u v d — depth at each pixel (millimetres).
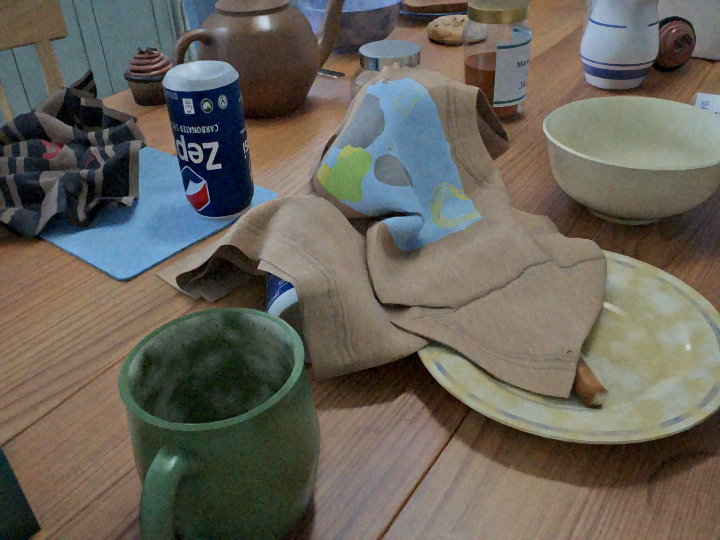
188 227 576
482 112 586
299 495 309
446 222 526
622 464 354
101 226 585
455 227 520
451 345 403
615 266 472
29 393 418
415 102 530
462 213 528
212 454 272
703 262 505
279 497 296
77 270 533
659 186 493
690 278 488
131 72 825
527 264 458
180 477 262
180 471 262
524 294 447
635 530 321
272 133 749
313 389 410
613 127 612
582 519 328
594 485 344
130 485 356
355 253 457
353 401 400
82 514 342
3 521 317
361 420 388
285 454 290
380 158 514
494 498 340
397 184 509
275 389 354
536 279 451
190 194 572
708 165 485
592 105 603
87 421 396
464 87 545
